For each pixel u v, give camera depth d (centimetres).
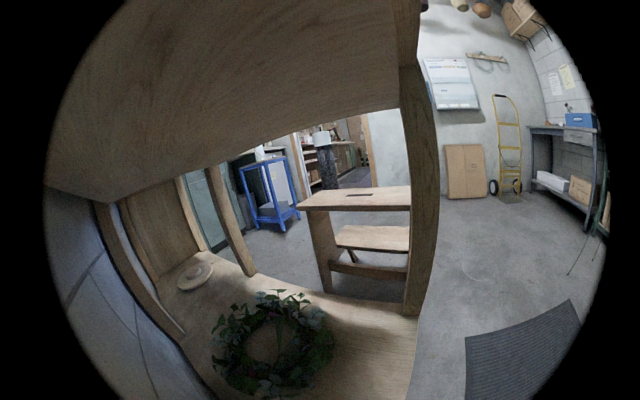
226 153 40.7
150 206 72.4
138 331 11.6
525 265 36.9
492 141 110.8
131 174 14.5
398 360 26.0
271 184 142.8
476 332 28.8
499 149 97.6
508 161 105.7
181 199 93.7
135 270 25.0
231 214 66.6
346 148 484.5
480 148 117.6
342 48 7.8
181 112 9.2
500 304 31.8
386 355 28.6
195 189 112.6
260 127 25.7
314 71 10.9
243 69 7.8
